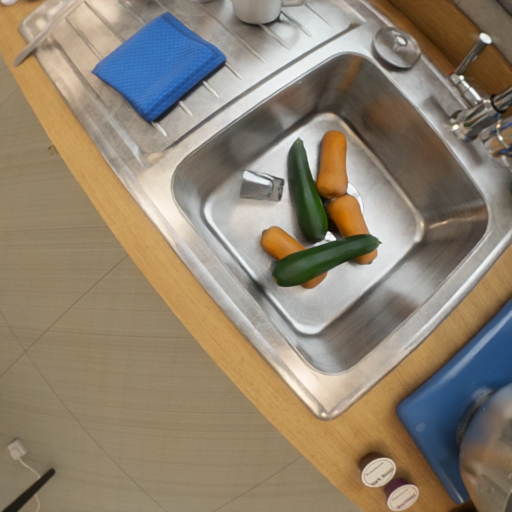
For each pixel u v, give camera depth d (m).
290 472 1.248
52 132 0.391
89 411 1.242
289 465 1.250
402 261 0.564
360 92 0.480
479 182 0.397
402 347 0.384
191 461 1.242
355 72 0.445
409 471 0.378
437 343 0.388
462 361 0.355
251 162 0.573
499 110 0.315
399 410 0.357
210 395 1.259
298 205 0.536
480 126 0.353
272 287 0.567
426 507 0.375
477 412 0.304
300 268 0.462
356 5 0.407
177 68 0.387
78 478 1.221
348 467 0.378
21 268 1.265
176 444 1.245
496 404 0.281
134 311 1.269
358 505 0.375
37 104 0.392
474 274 0.390
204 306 0.384
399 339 0.385
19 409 1.231
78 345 1.256
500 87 0.360
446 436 0.346
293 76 0.398
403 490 0.347
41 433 1.228
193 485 1.236
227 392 1.261
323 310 0.566
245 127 0.431
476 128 0.362
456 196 0.452
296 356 0.381
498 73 0.346
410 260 0.541
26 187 1.282
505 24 0.289
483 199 0.400
